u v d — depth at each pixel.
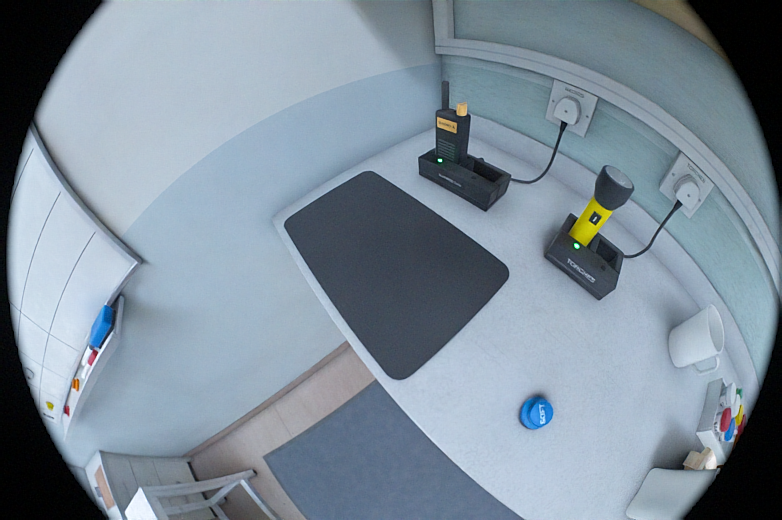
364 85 0.351
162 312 0.310
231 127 0.251
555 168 0.369
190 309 0.367
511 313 0.249
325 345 0.927
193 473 0.593
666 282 0.213
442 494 0.633
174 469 0.473
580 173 0.326
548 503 0.106
